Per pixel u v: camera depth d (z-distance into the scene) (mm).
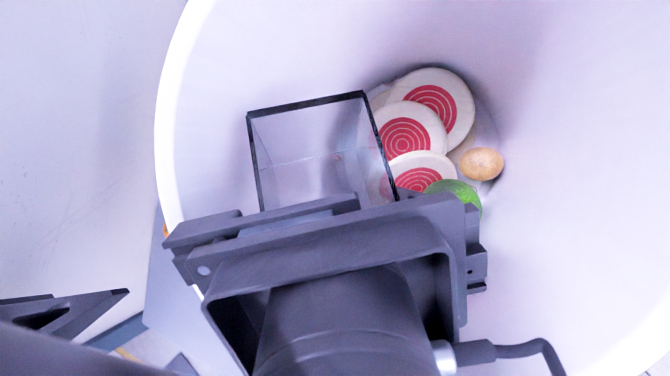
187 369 1674
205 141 197
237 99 210
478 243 141
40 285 468
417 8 212
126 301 644
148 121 548
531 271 194
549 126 215
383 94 359
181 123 176
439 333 124
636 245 129
